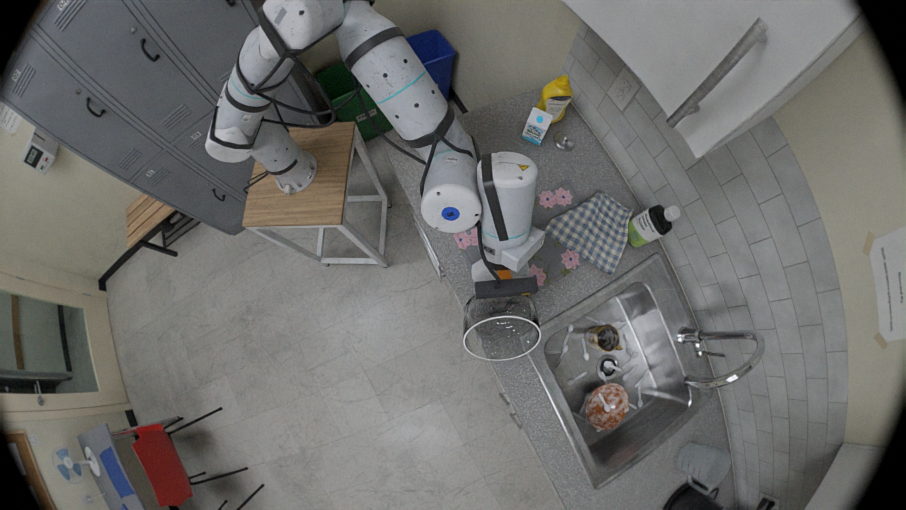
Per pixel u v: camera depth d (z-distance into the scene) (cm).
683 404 72.5
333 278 170.0
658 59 25.9
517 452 149.4
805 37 7.7
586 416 80.5
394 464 147.7
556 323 76.1
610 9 27.4
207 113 88.2
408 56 42.6
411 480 145.6
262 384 155.9
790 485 31.8
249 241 174.5
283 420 151.6
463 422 153.6
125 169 77.9
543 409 71.6
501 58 115.0
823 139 21.8
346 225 97.8
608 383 82.4
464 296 77.8
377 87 44.2
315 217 92.6
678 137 58.2
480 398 156.5
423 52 163.2
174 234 175.7
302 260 172.1
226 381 155.2
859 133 12.8
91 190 99.0
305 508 138.5
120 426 121.3
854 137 14.2
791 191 33.4
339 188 94.7
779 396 43.8
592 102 81.5
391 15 133.5
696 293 72.3
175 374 154.0
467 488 144.6
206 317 163.6
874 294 14.8
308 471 144.9
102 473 67.7
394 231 175.8
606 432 84.8
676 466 65.8
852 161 16.4
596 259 79.0
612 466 68.2
